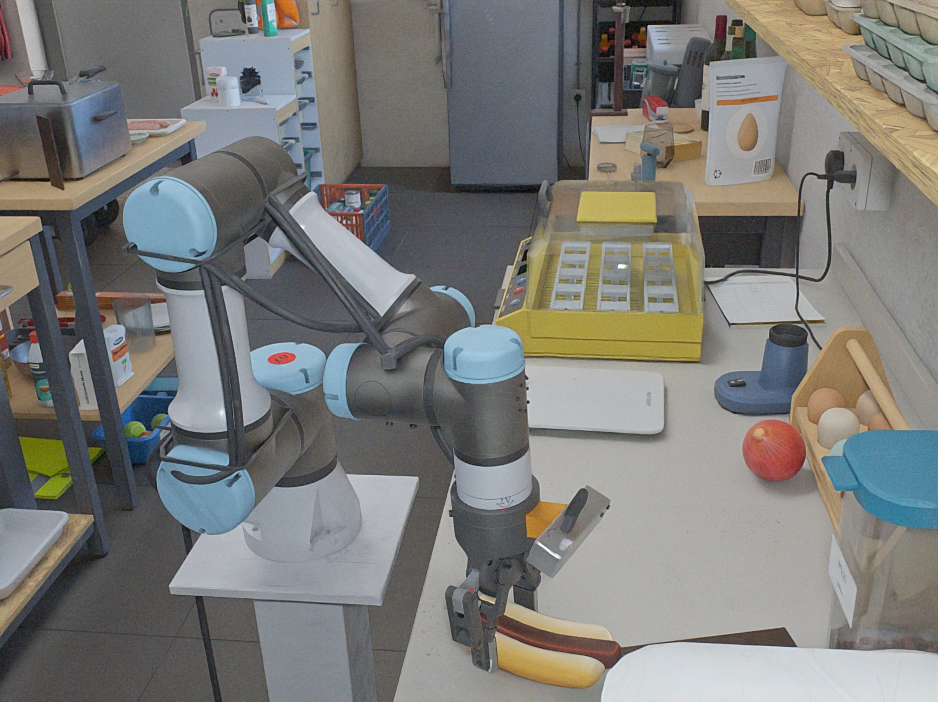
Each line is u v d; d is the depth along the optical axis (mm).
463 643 819
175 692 2072
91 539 2479
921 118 688
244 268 826
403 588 2358
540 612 948
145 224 766
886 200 1467
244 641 2209
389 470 2845
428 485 2765
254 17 4662
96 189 2400
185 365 835
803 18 1211
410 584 2370
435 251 4579
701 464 1180
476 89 5167
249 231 818
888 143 657
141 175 2710
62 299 3268
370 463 2884
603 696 405
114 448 2615
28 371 2739
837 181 1498
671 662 412
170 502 877
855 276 1588
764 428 1106
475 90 5170
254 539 1026
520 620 886
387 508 1103
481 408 750
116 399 2585
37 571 2240
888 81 727
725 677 402
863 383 1183
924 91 647
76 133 2379
